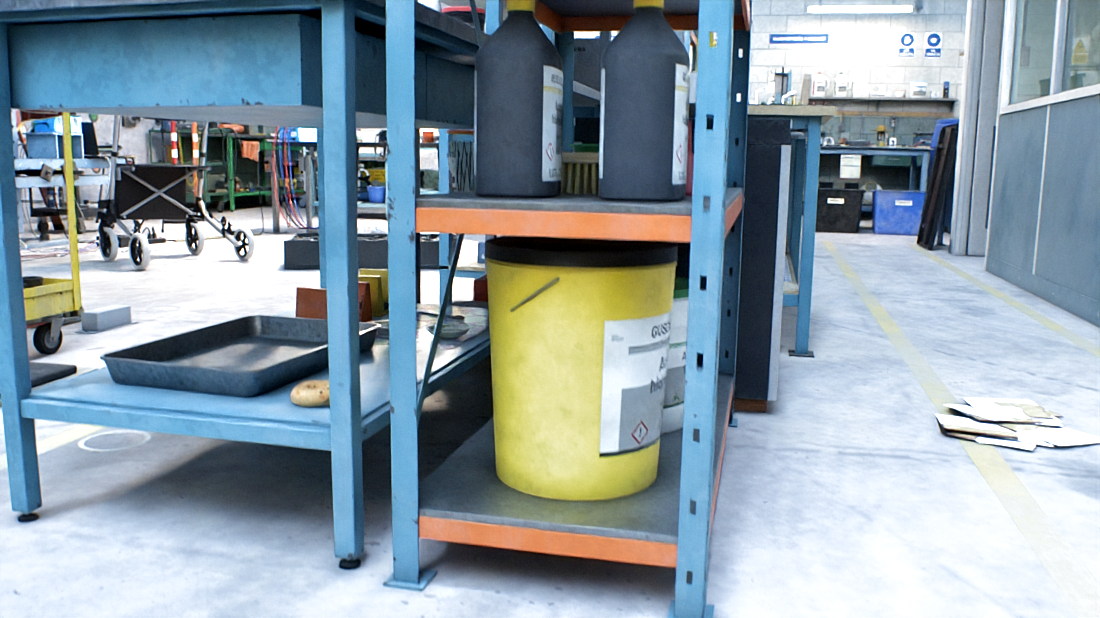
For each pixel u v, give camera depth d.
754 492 1.699
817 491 1.707
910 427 2.134
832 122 10.790
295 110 1.450
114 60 1.357
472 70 2.032
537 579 1.332
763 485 1.737
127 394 1.482
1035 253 4.432
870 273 5.196
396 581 1.308
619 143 1.224
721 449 1.611
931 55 10.411
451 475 1.421
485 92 1.267
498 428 1.386
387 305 2.327
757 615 1.232
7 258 1.411
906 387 2.522
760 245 2.158
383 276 2.381
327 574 1.333
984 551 1.441
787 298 2.911
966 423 2.138
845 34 10.599
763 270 2.166
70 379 1.572
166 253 5.646
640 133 1.214
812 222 2.851
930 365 2.807
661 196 1.227
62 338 2.786
